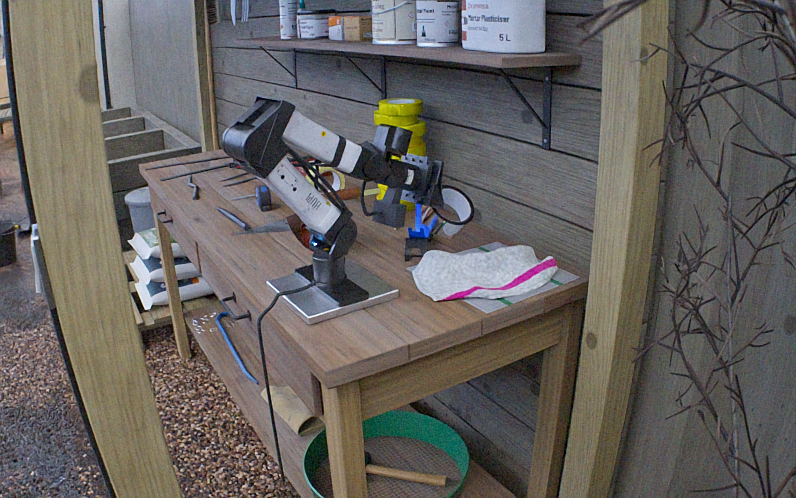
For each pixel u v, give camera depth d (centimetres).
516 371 167.1
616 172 112.0
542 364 156.9
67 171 60.0
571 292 129.3
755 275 107.6
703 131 111.1
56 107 57.3
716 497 122.9
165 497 77.9
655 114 107.3
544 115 136.8
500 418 178.1
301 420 192.0
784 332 103.5
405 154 129.1
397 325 116.1
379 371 108.1
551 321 136.5
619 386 127.9
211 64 338.1
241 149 103.5
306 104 246.7
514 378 168.4
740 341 113.1
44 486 187.4
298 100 252.8
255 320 137.7
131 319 68.7
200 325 260.3
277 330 120.0
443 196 148.3
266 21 266.4
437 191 139.2
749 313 110.2
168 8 469.3
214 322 262.8
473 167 164.3
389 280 134.5
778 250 101.7
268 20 264.1
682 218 120.8
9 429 215.1
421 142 173.3
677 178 119.6
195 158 248.8
